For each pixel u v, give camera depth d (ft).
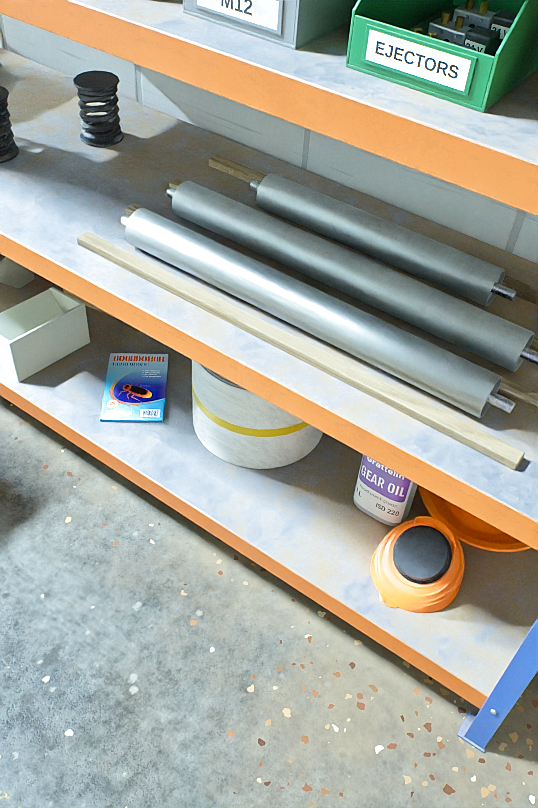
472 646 3.953
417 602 4.051
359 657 4.403
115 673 4.258
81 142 4.735
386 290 3.590
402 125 2.297
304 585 4.220
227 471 4.671
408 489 4.195
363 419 3.220
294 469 4.711
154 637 4.420
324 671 4.333
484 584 4.214
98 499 5.079
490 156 2.188
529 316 3.767
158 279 3.741
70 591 4.596
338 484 4.648
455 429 3.145
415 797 3.889
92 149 4.681
